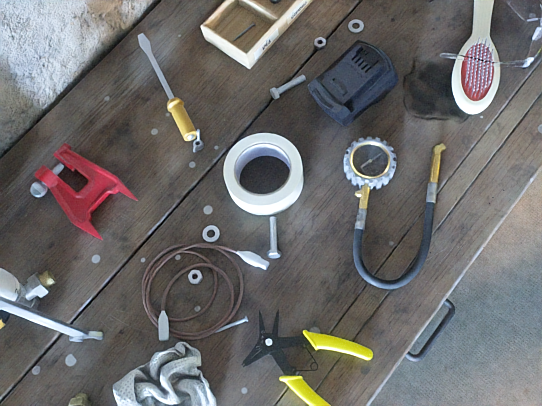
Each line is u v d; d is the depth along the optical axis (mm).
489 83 829
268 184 861
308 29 953
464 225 812
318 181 856
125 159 898
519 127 857
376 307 783
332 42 940
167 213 861
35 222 874
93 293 826
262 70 933
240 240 834
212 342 786
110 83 951
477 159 845
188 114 916
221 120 907
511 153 844
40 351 804
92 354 796
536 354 1574
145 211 864
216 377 770
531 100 871
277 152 856
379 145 835
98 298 823
